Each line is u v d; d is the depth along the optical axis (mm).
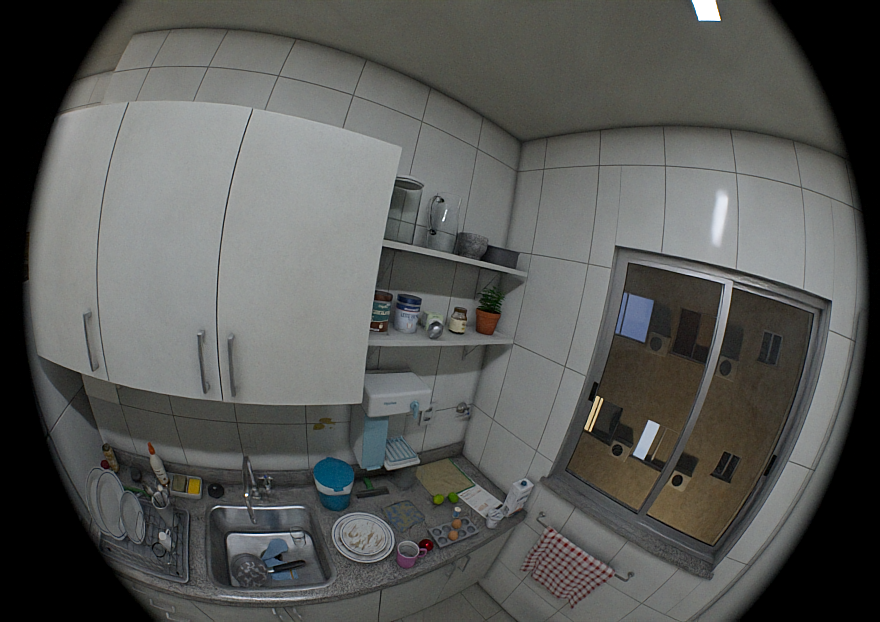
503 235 1329
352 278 628
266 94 608
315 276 574
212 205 400
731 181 466
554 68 652
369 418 897
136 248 288
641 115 684
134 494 261
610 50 467
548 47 563
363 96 808
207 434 661
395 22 563
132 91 238
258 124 417
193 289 402
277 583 471
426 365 1209
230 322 468
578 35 466
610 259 894
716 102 377
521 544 992
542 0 387
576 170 1025
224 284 449
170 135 287
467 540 833
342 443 1027
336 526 747
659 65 413
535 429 1088
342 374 654
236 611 248
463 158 1109
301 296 563
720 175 501
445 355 1261
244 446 763
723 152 472
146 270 315
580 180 1009
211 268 424
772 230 343
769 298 394
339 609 505
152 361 339
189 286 395
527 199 1253
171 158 306
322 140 514
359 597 547
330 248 583
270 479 819
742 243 453
